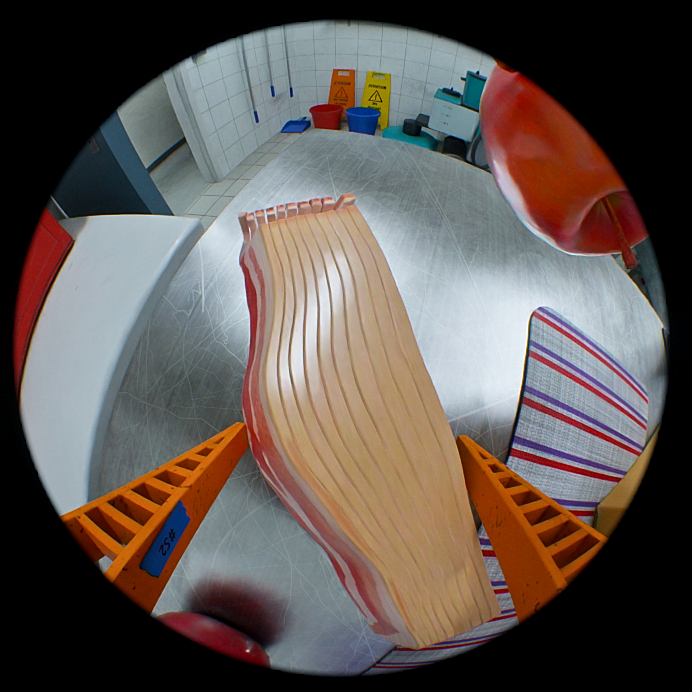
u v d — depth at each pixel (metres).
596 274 0.145
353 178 0.165
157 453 0.104
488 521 0.054
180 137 1.717
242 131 1.305
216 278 0.136
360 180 0.164
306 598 0.081
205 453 0.073
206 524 0.093
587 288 0.139
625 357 0.118
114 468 0.098
